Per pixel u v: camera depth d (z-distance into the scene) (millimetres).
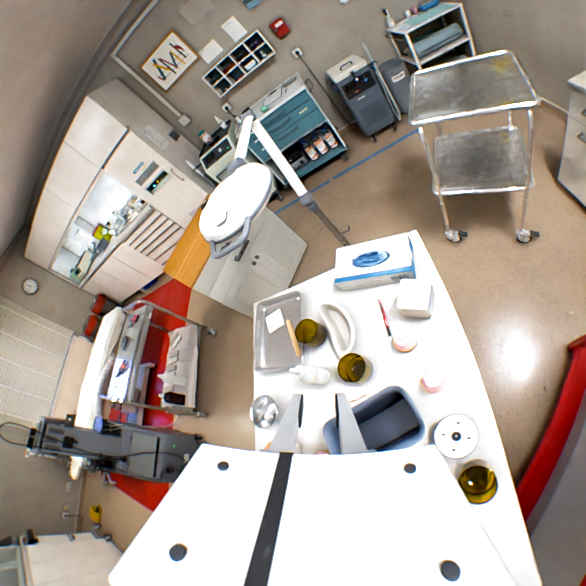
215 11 1733
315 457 98
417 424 451
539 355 768
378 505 64
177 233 2984
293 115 2077
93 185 2362
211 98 2378
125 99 2044
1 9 517
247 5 1708
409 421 467
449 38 1618
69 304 3577
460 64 853
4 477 1457
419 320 598
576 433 423
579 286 759
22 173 2056
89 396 1861
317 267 1978
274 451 118
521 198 1174
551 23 775
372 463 89
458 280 1241
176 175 2336
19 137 1506
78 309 3688
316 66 2197
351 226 1982
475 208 1369
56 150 2498
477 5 1241
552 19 751
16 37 720
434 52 1754
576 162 782
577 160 769
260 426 650
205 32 1869
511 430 682
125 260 3326
